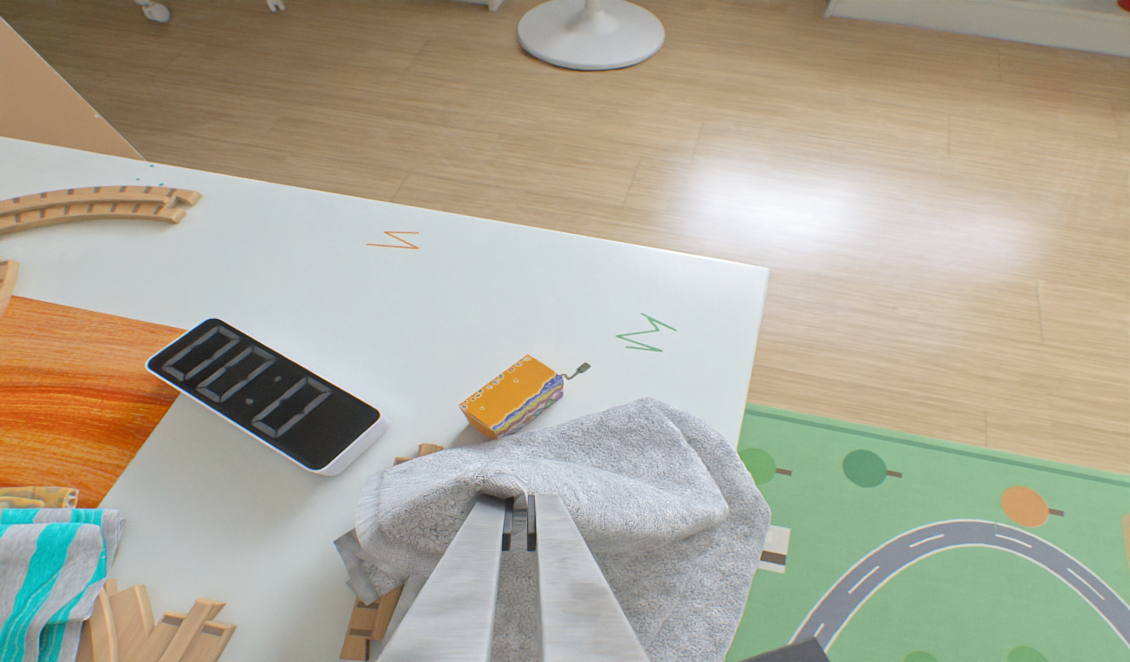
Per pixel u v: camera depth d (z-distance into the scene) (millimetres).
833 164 1341
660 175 1309
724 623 343
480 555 122
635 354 442
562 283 472
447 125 1374
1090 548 919
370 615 340
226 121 1364
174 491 381
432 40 1539
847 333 1113
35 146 536
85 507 374
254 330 444
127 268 470
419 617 94
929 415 1031
